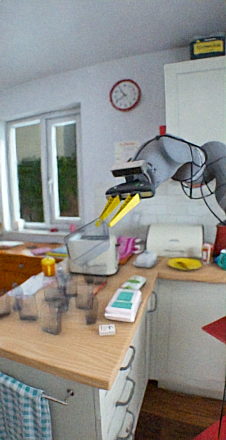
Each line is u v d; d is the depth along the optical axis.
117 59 1.746
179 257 1.482
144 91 1.715
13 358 0.638
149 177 0.599
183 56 1.574
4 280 1.944
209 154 0.892
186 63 1.292
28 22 1.259
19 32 1.343
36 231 2.287
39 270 1.785
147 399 1.372
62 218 2.290
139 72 1.705
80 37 1.440
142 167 0.537
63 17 1.238
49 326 0.769
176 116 1.364
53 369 0.586
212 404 1.294
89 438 0.618
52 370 0.588
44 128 2.192
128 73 1.735
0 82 2.017
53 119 2.169
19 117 2.241
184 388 1.397
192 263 1.333
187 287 1.245
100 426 0.596
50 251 1.834
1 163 2.324
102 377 0.538
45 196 2.295
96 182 1.965
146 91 1.710
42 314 0.848
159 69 1.649
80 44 1.521
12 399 0.645
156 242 1.535
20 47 1.504
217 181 0.879
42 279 1.183
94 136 1.912
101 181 1.948
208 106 1.297
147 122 1.745
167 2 1.140
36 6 1.140
